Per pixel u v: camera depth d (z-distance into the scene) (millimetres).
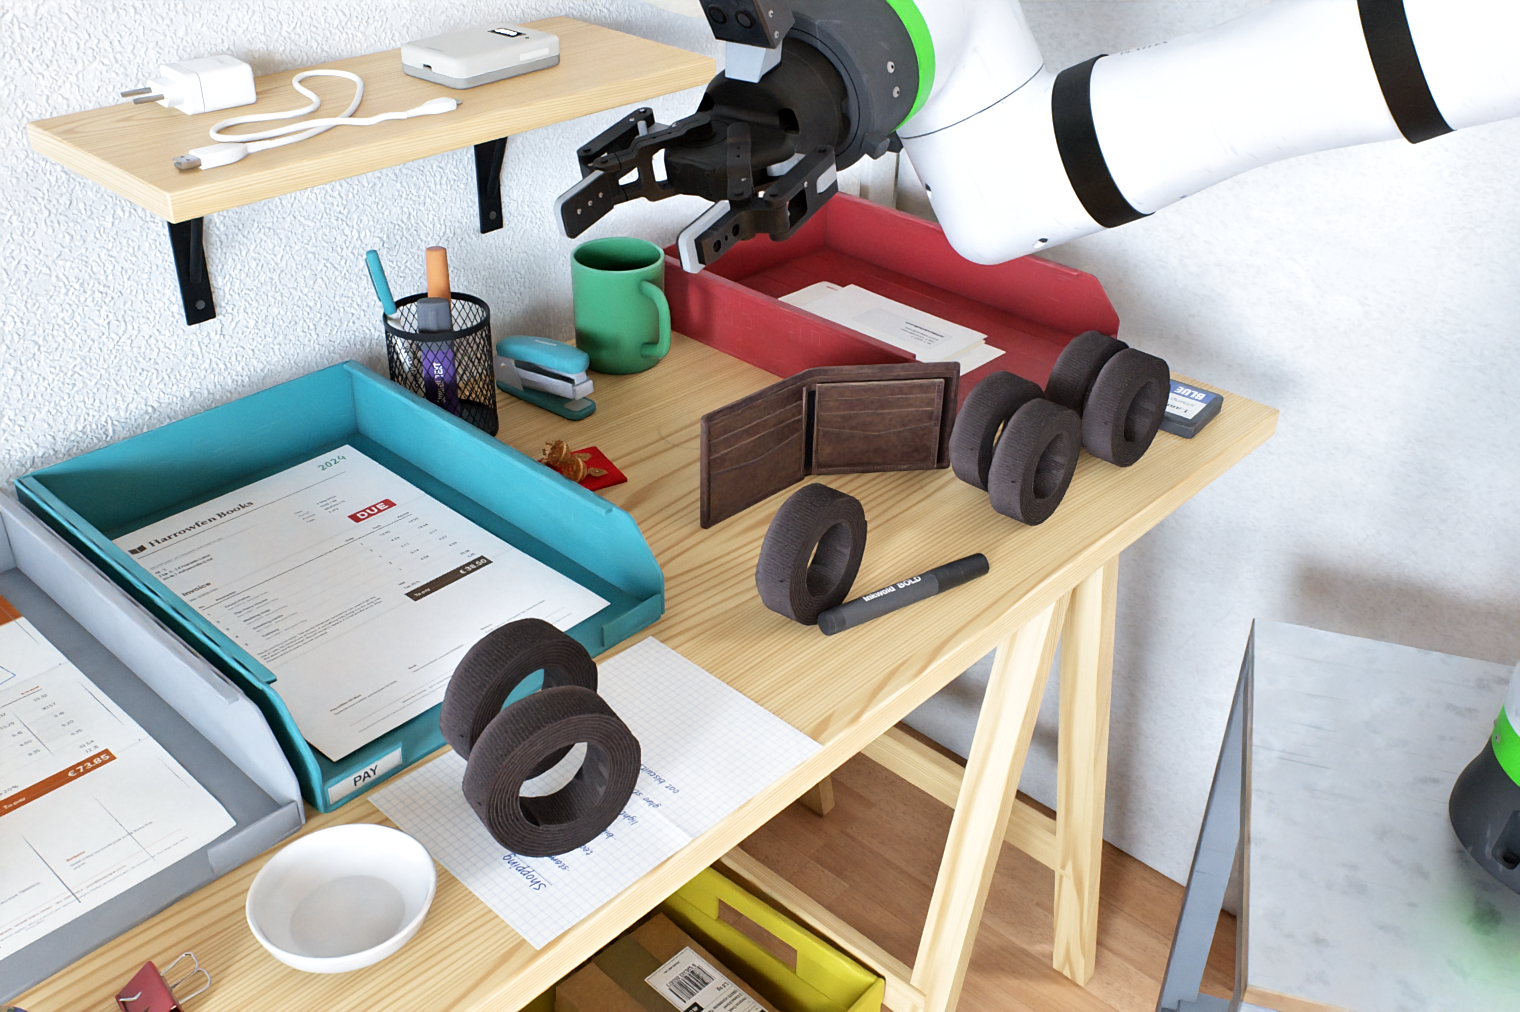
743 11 752
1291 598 1467
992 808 1211
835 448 1079
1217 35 845
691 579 972
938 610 950
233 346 1070
